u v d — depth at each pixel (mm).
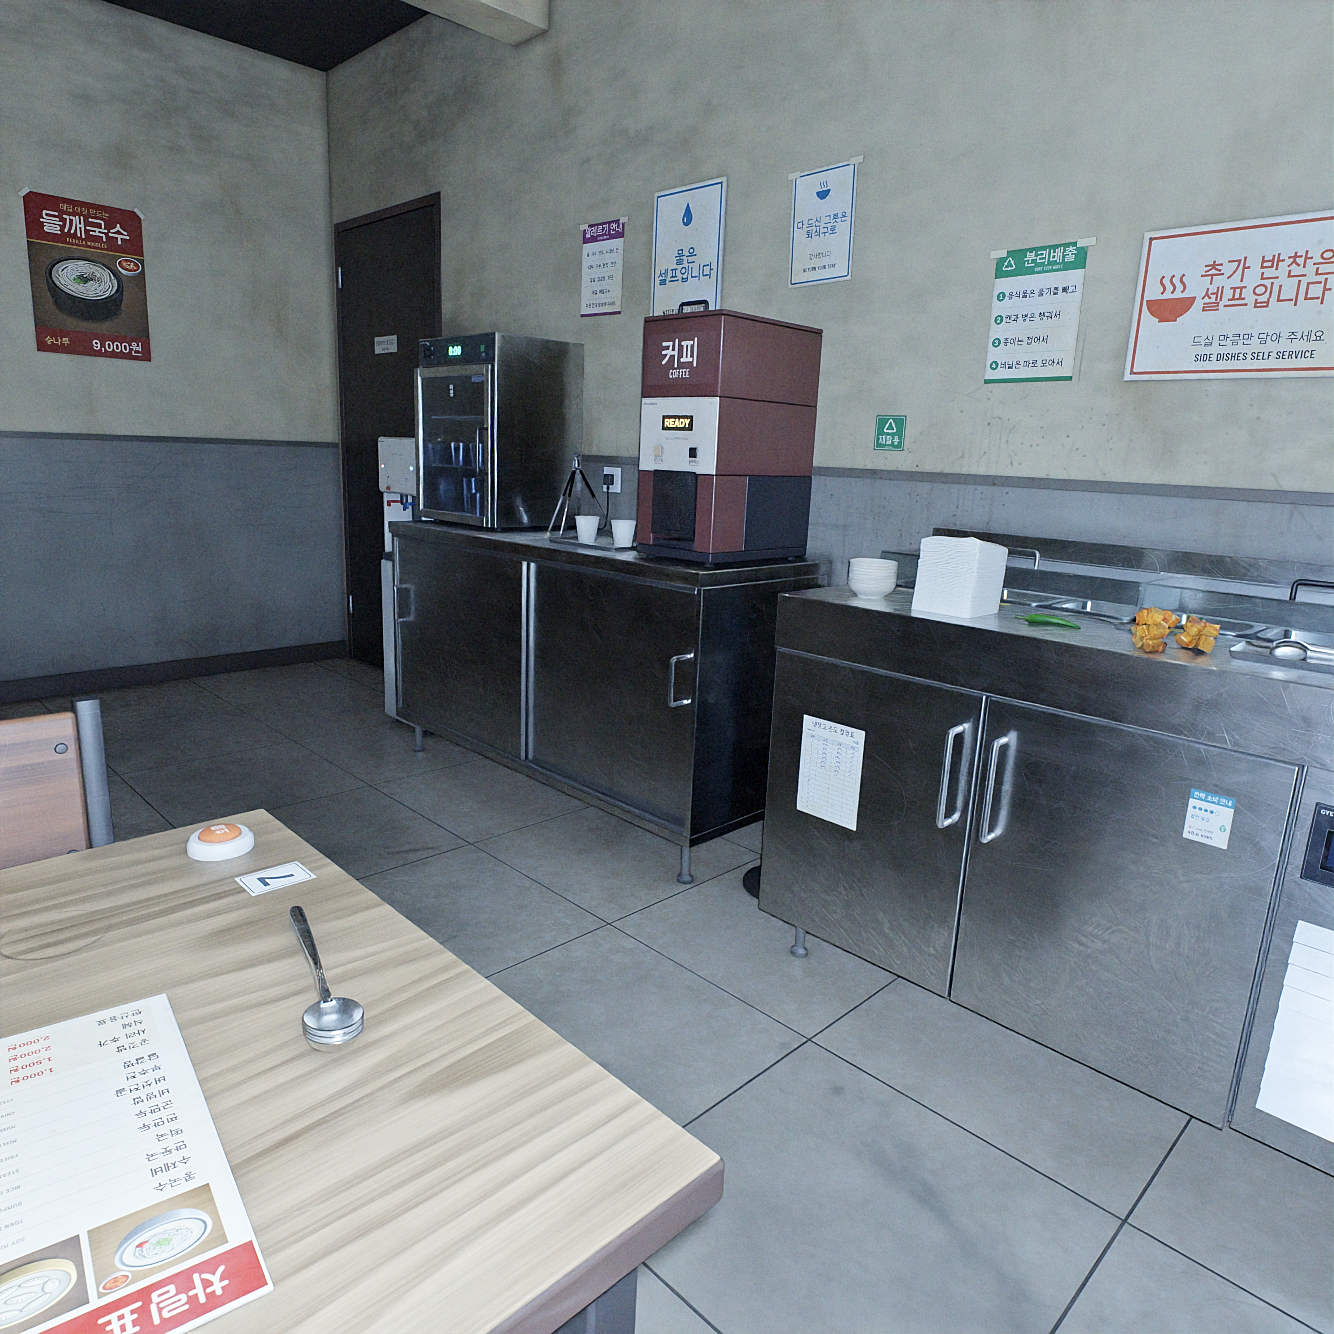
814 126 2440
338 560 4708
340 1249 471
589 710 2625
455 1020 663
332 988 695
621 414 3112
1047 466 2123
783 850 1997
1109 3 1905
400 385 4094
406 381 4054
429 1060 619
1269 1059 1382
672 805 2428
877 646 1756
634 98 2882
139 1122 547
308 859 906
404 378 4063
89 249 3705
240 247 4103
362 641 4678
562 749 2740
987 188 2136
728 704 2362
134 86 3707
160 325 3939
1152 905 1459
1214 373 1852
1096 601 1981
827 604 1826
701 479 2246
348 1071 604
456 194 3616
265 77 4041
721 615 2276
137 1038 622
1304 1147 1371
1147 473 1973
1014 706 1580
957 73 2150
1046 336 2085
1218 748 1366
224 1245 466
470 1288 452
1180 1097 1466
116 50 3642
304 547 4569
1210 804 1379
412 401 4040
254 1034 637
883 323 2372
